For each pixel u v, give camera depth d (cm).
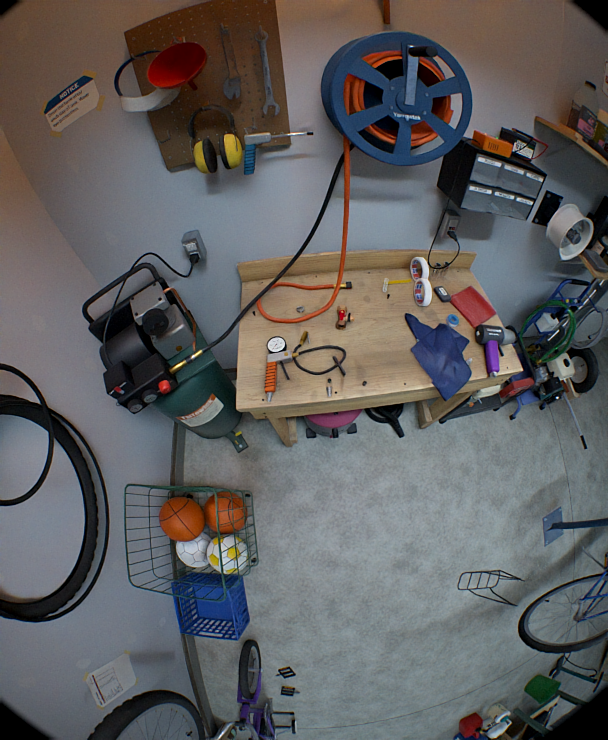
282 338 79.8
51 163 40.5
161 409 92.2
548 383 109.8
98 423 84.0
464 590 92.8
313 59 34.0
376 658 77.4
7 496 34.0
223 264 93.1
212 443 156.6
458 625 79.6
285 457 149.6
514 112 34.9
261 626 96.2
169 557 106.5
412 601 96.4
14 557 26.7
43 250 56.3
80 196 55.0
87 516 59.0
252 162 53.3
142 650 51.0
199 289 103.2
